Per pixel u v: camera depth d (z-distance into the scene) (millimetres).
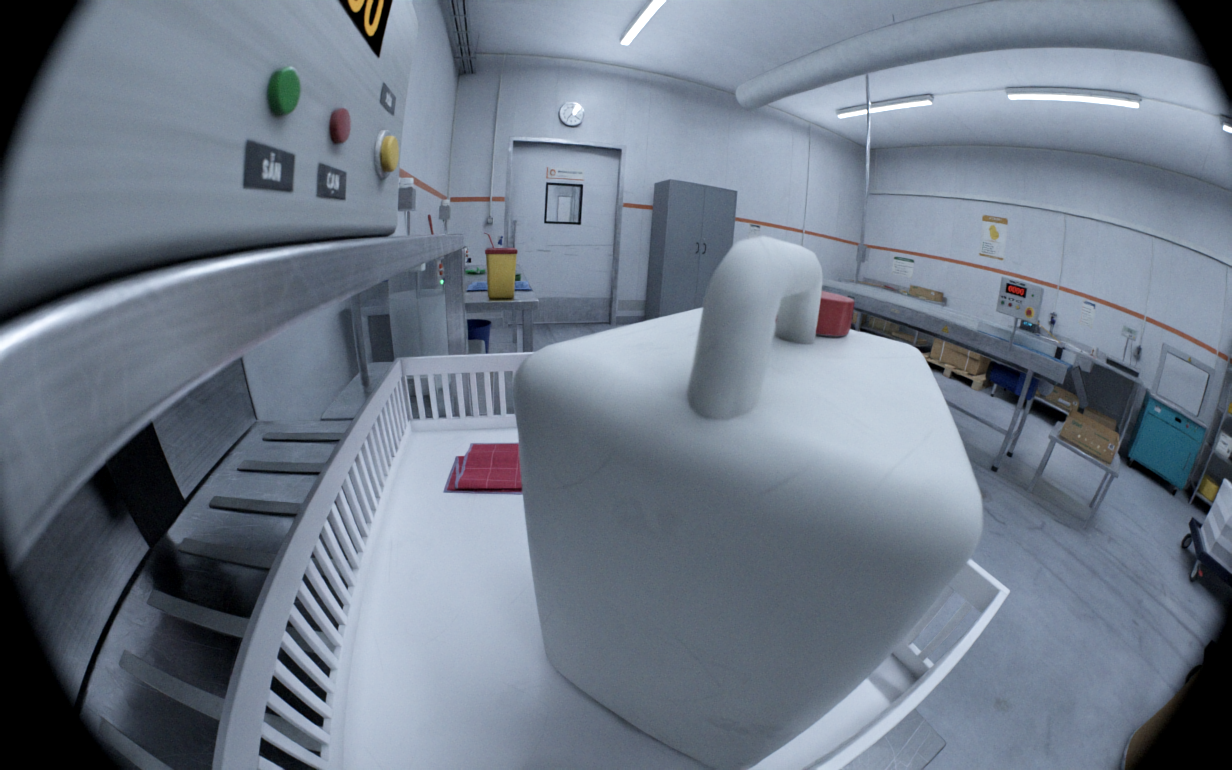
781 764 146
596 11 2454
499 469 493
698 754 146
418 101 1898
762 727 109
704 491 103
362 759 112
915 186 4415
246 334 59
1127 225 1306
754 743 115
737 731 119
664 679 137
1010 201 2916
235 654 138
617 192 4285
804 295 178
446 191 3546
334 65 87
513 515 414
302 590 163
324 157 102
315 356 957
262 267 64
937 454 82
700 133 4257
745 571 100
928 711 520
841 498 82
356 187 140
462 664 222
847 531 79
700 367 111
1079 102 1059
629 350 158
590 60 3533
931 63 2009
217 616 157
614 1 2281
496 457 512
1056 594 672
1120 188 1276
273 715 108
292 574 158
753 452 98
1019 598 764
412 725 156
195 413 322
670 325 208
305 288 89
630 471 119
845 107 3753
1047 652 462
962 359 3481
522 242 4179
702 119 4198
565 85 3589
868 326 5096
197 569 190
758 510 94
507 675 221
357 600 242
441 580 304
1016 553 999
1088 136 1342
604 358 146
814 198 5088
